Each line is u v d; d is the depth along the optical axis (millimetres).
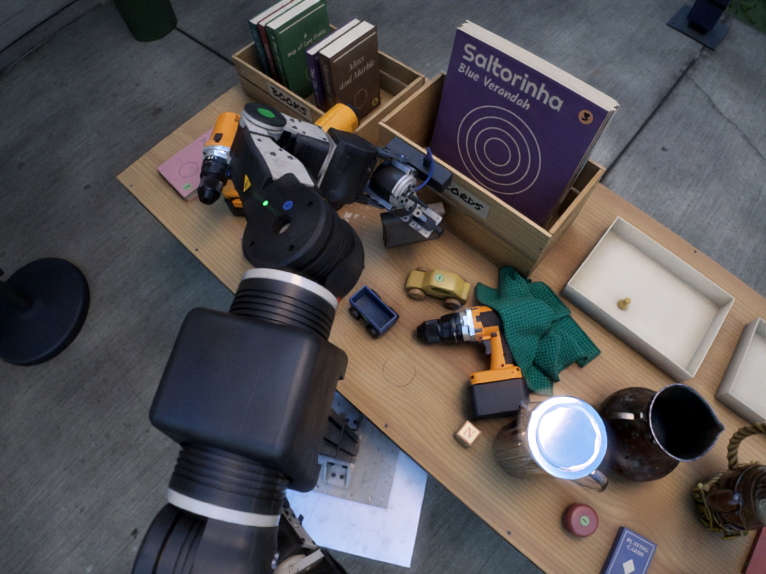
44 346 1587
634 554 688
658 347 847
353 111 836
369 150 621
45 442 1494
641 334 859
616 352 848
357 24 898
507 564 1335
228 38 2347
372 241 954
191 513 337
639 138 2012
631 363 839
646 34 2333
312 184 498
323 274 426
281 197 437
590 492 748
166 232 1841
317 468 431
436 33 2321
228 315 357
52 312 1631
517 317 791
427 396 822
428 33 2321
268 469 345
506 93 785
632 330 813
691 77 2193
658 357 809
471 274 920
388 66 1036
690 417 659
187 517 331
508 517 736
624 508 735
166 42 2359
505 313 789
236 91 1148
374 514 982
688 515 725
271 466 340
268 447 313
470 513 1400
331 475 995
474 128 885
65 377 1593
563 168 805
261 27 930
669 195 1881
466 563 1340
